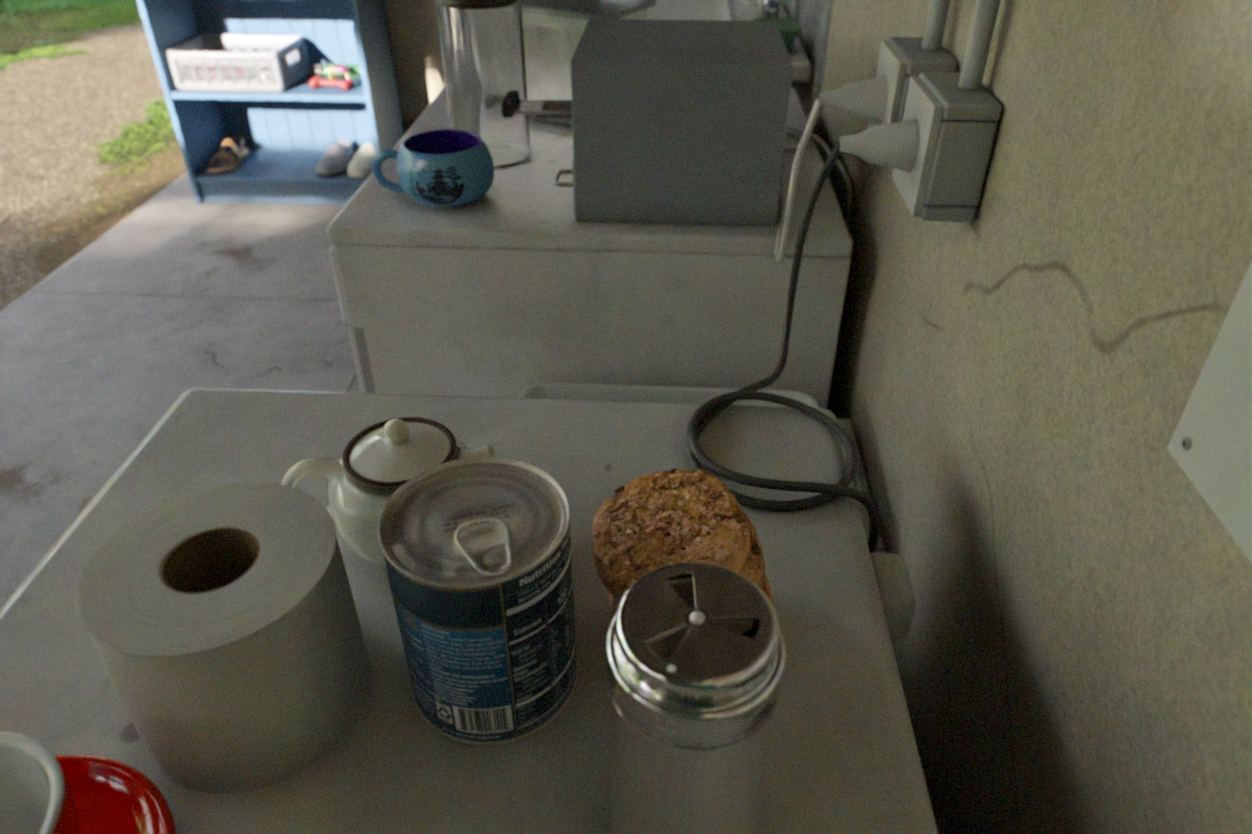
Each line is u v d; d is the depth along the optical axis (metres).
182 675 0.362
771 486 0.571
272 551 0.404
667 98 0.880
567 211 0.988
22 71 4.824
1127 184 0.434
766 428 0.649
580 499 0.583
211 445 0.631
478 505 0.414
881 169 0.948
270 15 3.129
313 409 0.668
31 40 5.435
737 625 0.315
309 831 0.396
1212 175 0.366
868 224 1.001
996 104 0.596
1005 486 0.575
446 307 0.999
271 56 2.926
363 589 0.517
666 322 0.994
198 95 3.000
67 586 0.518
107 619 0.370
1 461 1.978
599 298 0.981
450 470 0.434
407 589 0.381
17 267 2.819
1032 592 0.528
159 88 4.546
